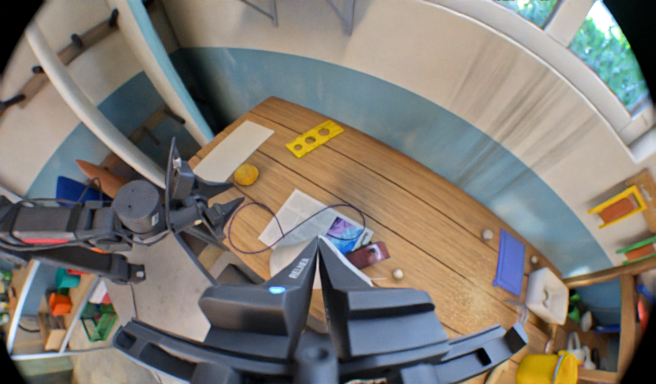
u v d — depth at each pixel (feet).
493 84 0.838
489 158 1.279
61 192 1.191
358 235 1.492
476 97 1.001
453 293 1.269
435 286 1.306
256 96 2.668
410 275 1.356
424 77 1.161
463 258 1.405
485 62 0.766
